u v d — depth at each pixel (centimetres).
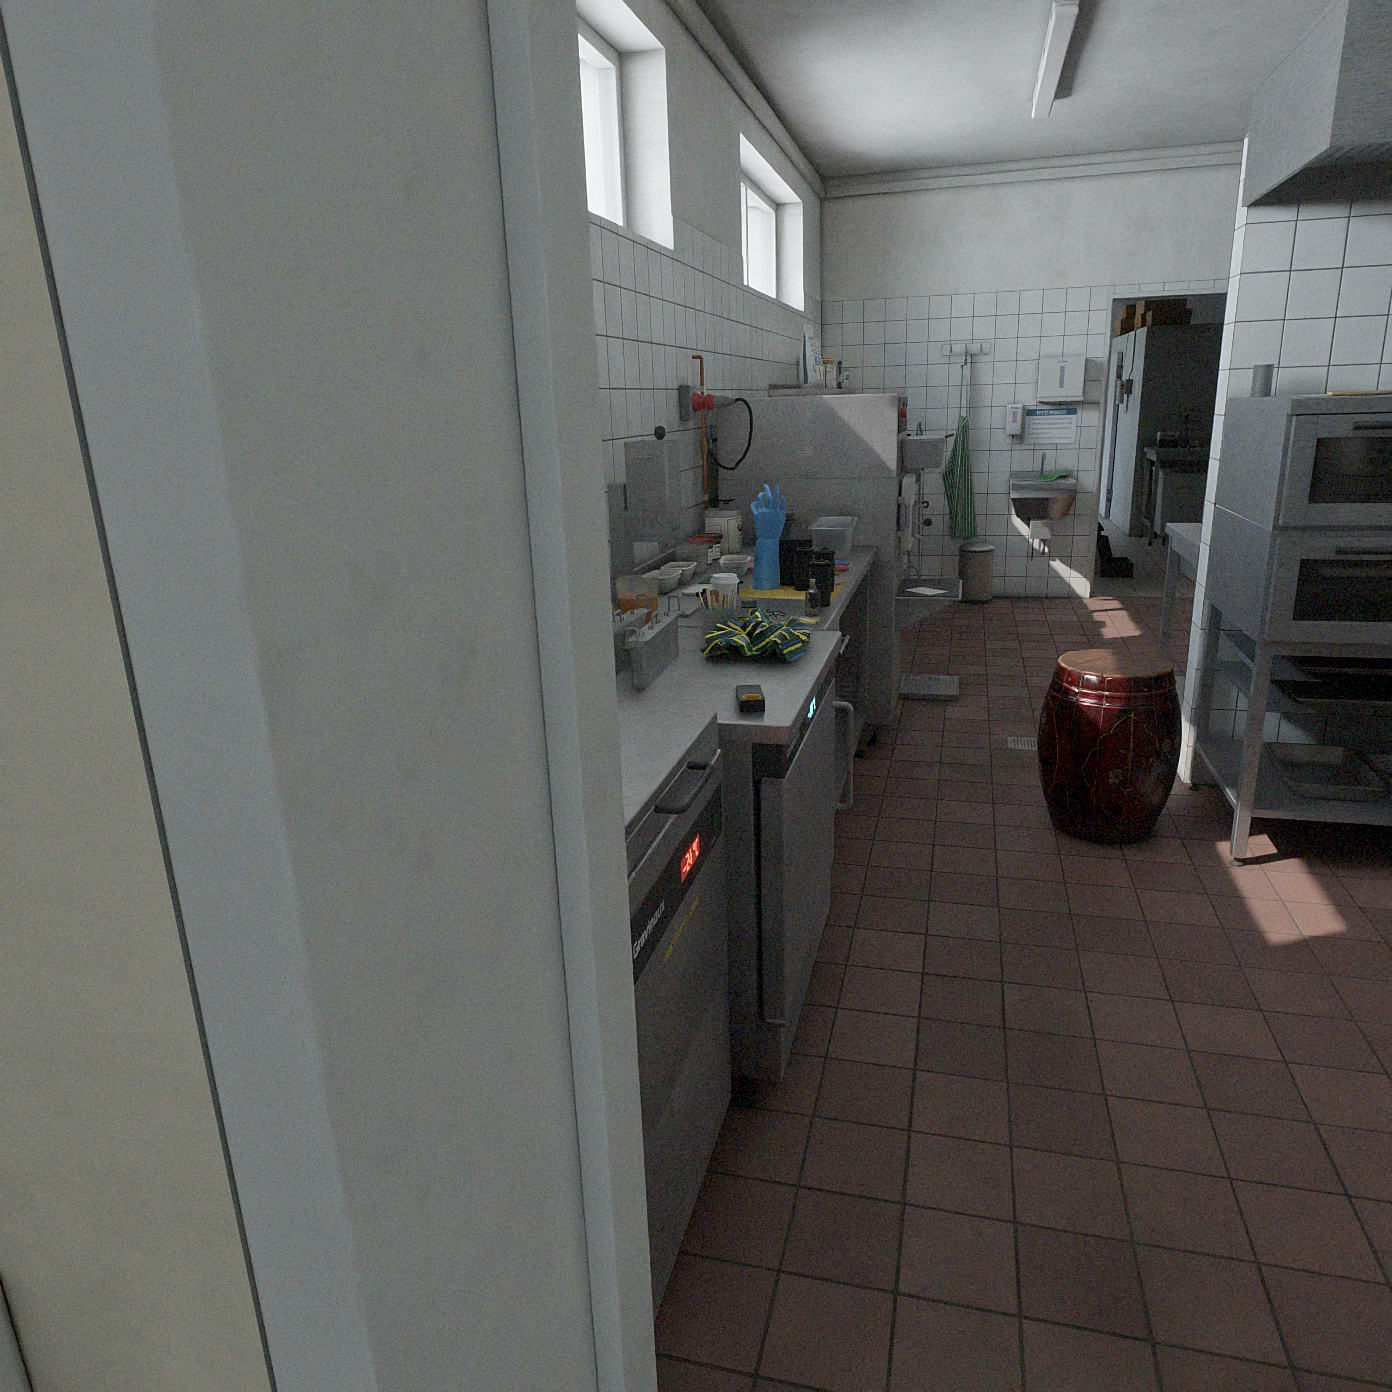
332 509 21.2
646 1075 142.7
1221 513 338.9
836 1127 206.9
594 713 33.6
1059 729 325.9
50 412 18.6
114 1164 24.3
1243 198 320.0
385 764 23.6
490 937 29.3
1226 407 340.0
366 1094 23.4
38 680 20.6
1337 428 268.6
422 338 24.4
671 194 356.1
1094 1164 194.7
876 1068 224.6
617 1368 39.8
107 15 16.2
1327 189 314.6
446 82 24.9
